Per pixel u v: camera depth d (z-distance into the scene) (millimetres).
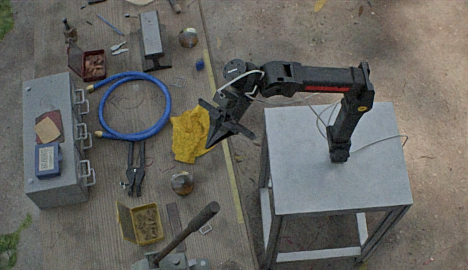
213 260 1537
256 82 1268
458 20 2882
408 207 1702
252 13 2895
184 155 1629
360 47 2804
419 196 2478
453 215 2439
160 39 1717
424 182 2505
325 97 2685
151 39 1718
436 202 2465
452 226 2418
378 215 2445
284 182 1705
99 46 1828
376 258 2368
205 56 1802
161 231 1568
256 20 2875
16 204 2487
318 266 2359
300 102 2675
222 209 1595
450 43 2818
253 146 2585
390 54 2786
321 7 2902
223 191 1616
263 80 1308
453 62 2769
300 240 2406
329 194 1688
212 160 1655
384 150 1744
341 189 1694
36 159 1480
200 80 1766
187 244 1555
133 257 1542
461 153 2561
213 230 1571
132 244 1557
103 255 1545
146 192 1618
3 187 2522
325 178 1708
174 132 1644
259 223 2439
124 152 1670
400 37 2830
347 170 1718
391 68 2752
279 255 2238
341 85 1303
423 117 2639
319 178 1709
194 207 1598
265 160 2098
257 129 2619
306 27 2855
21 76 2767
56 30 1861
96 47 1826
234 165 1648
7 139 2622
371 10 2902
